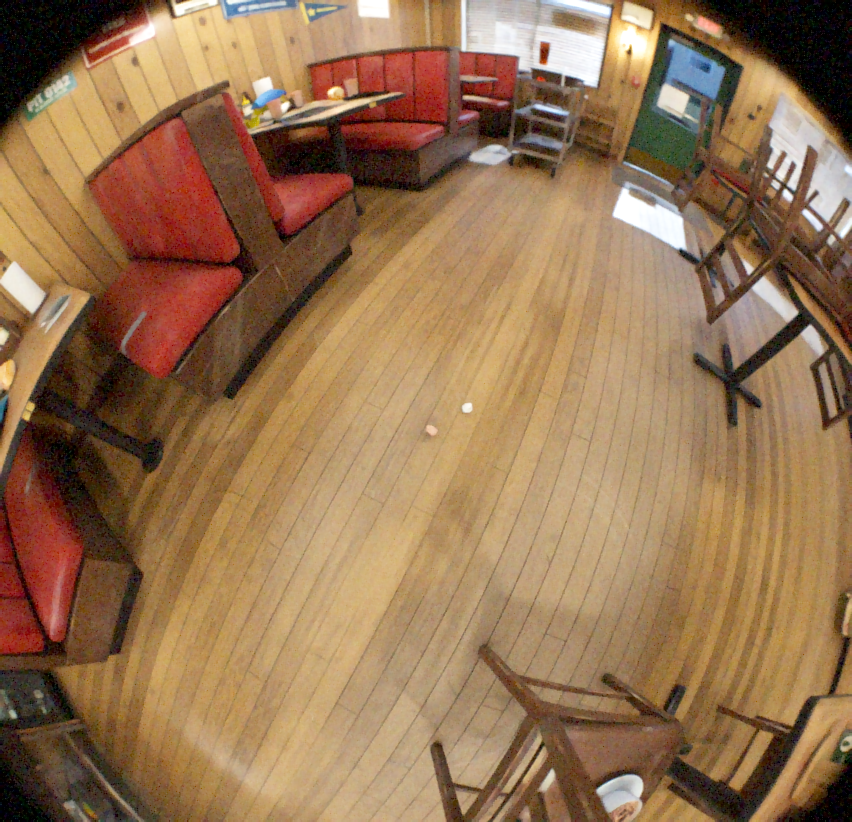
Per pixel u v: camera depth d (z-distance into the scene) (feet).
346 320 4.174
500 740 2.327
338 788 2.115
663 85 3.150
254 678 2.625
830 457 2.945
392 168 4.946
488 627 2.796
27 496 1.912
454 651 2.728
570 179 5.953
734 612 2.465
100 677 2.352
